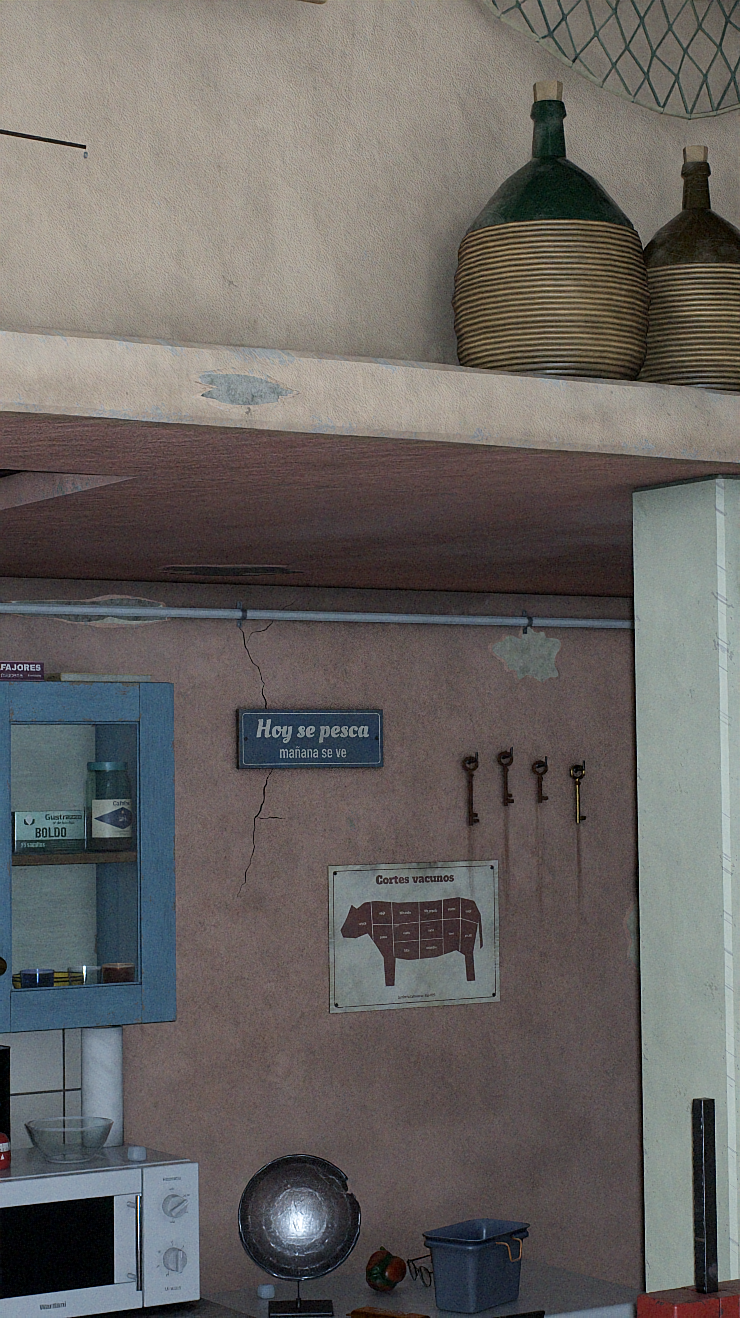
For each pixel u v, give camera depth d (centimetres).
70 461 302.6
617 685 551.3
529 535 404.9
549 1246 534.9
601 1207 542.6
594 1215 541.5
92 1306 434.0
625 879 550.0
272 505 354.9
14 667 443.8
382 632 519.9
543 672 540.9
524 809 536.7
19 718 441.7
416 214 315.4
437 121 317.8
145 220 295.2
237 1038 497.7
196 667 496.7
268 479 323.5
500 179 322.5
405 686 522.3
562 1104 538.4
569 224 300.3
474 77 321.1
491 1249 463.7
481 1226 479.2
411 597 524.1
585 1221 540.2
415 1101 518.9
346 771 513.8
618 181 332.6
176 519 372.7
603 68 332.1
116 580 487.8
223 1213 494.3
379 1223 513.0
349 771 514.2
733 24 340.9
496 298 301.6
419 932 521.1
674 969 329.0
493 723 533.5
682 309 312.8
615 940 547.8
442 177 317.8
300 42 307.6
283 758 504.8
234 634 501.5
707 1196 282.1
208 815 496.6
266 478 322.4
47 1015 441.9
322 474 318.8
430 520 378.8
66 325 289.2
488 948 530.0
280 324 304.3
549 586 517.6
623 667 552.4
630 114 334.2
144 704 454.7
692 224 317.9
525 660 538.5
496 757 533.5
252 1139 498.4
